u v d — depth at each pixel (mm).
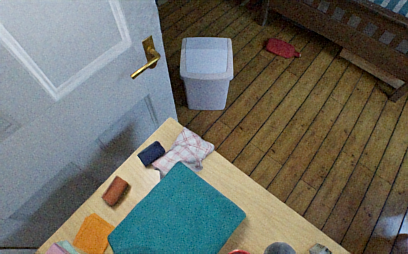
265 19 2256
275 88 1960
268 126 1795
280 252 630
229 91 1943
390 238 1412
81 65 641
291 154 1690
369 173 1616
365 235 1424
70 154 798
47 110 619
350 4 1626
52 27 512
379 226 1447
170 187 742
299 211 1504
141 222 693
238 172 825
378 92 1953
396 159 1664
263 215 757
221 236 670
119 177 760
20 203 735
